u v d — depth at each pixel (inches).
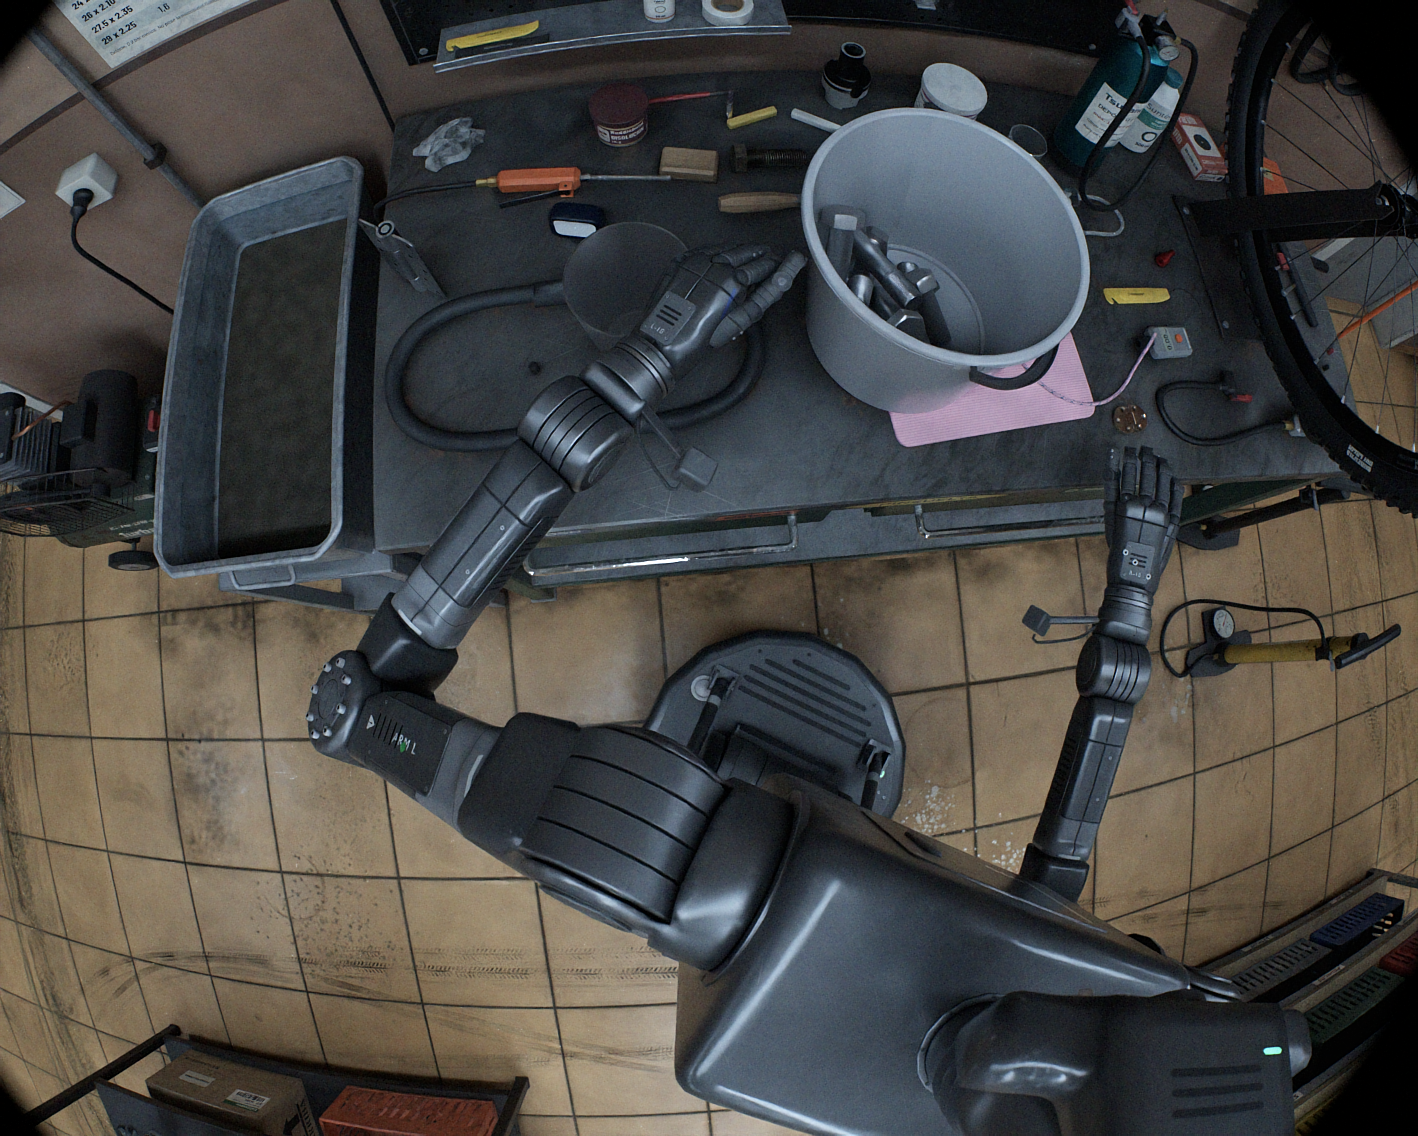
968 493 32.95
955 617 67.48
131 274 44.36
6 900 65.40
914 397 29.83
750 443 33.28
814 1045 13.29
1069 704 66.34
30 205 31.18
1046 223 25.65
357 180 36.52
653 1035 63.82
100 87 24.88
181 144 32.76
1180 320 33.68
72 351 52.25
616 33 29.11
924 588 67.82
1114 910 63.84
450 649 25.65
